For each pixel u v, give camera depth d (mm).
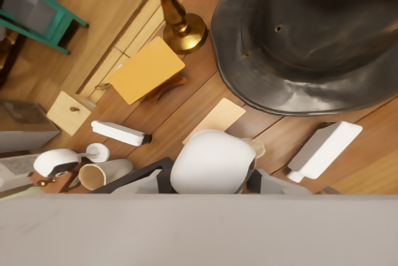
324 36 140
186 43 238
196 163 79
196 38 234
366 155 213
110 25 1070
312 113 208
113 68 631
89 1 1084
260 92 228
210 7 235
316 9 131
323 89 199
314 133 225
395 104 197
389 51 173
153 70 207
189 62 256
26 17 934
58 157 233
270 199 55
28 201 58
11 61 1348
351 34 127
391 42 131
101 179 283
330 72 178
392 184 796
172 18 196
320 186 233
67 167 244
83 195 62
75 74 1210
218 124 231
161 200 56
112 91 302
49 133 1264
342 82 190
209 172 78
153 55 204
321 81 194
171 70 201
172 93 272
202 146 81
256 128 244
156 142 294
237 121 250
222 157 78
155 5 549
